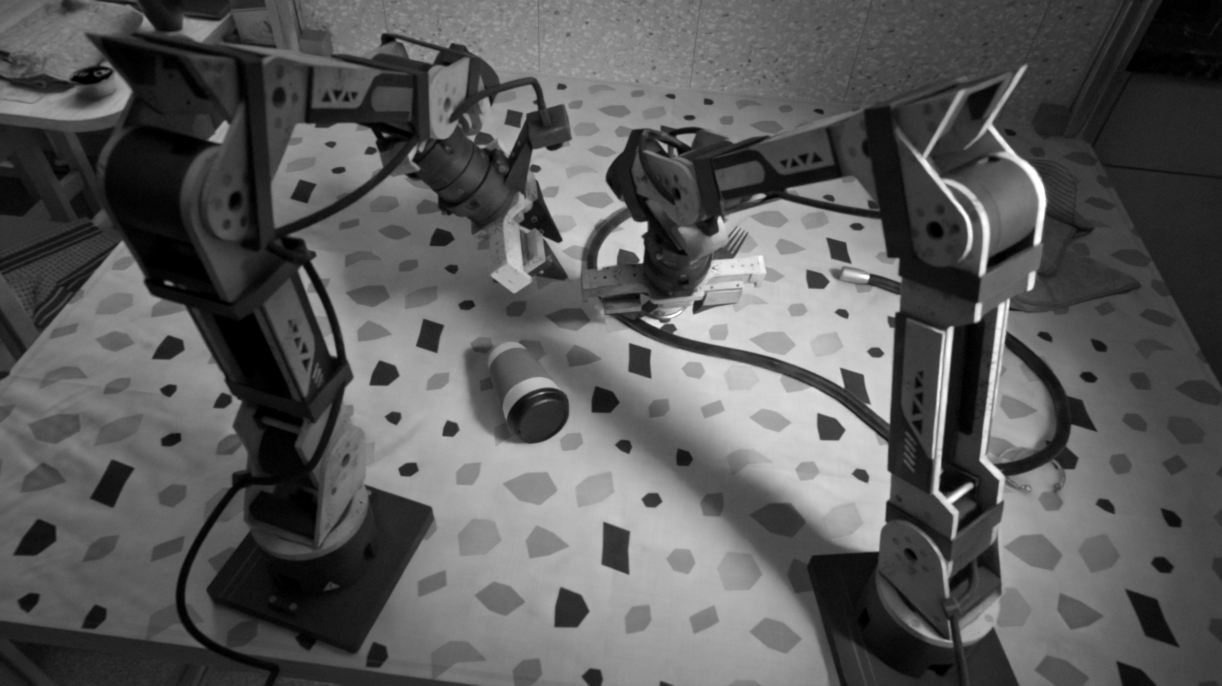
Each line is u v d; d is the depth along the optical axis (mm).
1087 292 1038
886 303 1010
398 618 700
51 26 1468
